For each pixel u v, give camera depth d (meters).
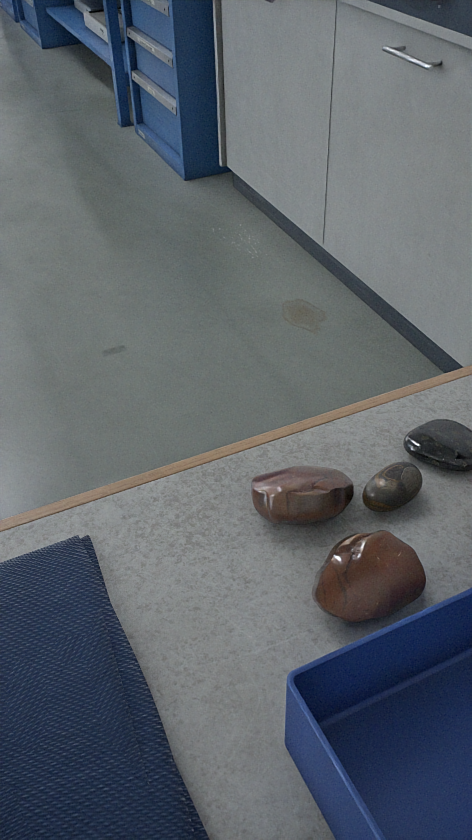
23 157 3.011
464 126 1.491
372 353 1.920
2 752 0.380
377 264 1.940
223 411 1.760
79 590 0.454
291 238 2.413
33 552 0.480
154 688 0.415
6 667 0.416
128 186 2.763
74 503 0.524
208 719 0.401
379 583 0.433
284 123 2.181
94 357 1.942
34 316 2.101
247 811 0.364
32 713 0.395
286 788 0.372
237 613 0.451
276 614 0.450
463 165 1.527
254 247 2.374
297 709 0.343
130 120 3.248
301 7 1.914
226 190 2.711
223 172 2.829
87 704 0.398
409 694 0.405
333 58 1.850
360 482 0.532
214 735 0.394
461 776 0.371
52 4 4.136
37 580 0.461
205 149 2.743
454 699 0.402
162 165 2.906
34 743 0.383
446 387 0.611
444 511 0.509
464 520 0.502
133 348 1.968
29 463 1.644
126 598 0.462
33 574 0.465
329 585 0.435
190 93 2.595
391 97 1.680
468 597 0.382
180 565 0.480
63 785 0.366
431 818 0.357
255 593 0.462
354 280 2.118
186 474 0.543
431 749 0.382
